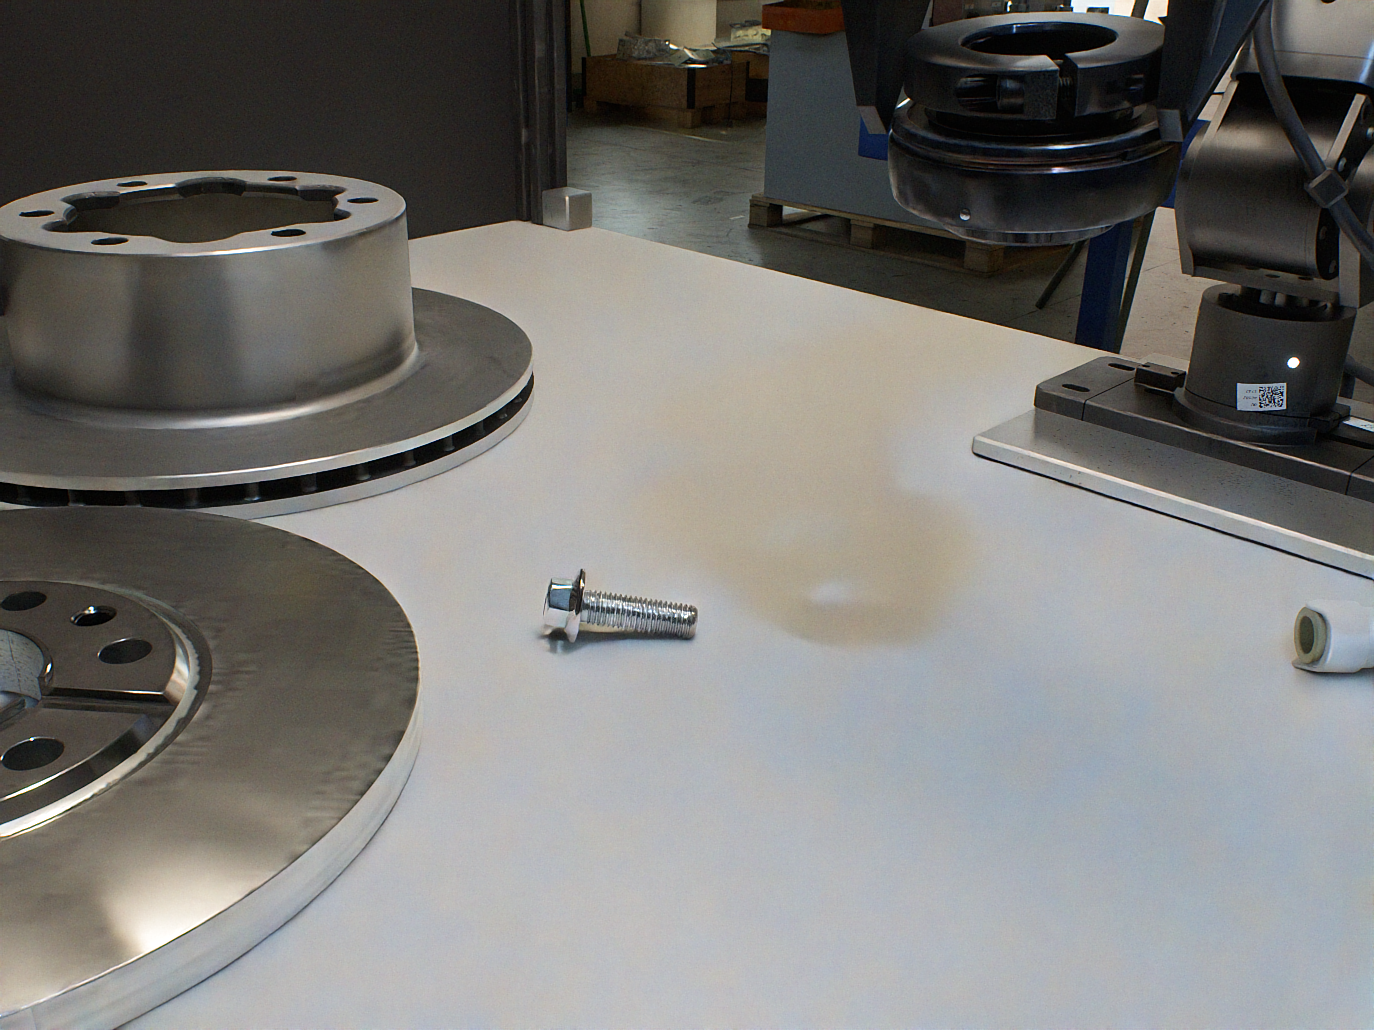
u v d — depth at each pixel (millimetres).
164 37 814
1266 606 492
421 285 874
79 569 466
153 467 535
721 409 671
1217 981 319
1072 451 602
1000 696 432
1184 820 375
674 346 765
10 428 571
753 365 736
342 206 637
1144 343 3674
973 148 311
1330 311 581
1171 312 3963
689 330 794
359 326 607
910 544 534
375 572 503
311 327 587
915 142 324
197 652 420
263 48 862
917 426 655
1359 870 357
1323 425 584
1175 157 320
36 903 312
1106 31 329
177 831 337
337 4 891
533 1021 304
